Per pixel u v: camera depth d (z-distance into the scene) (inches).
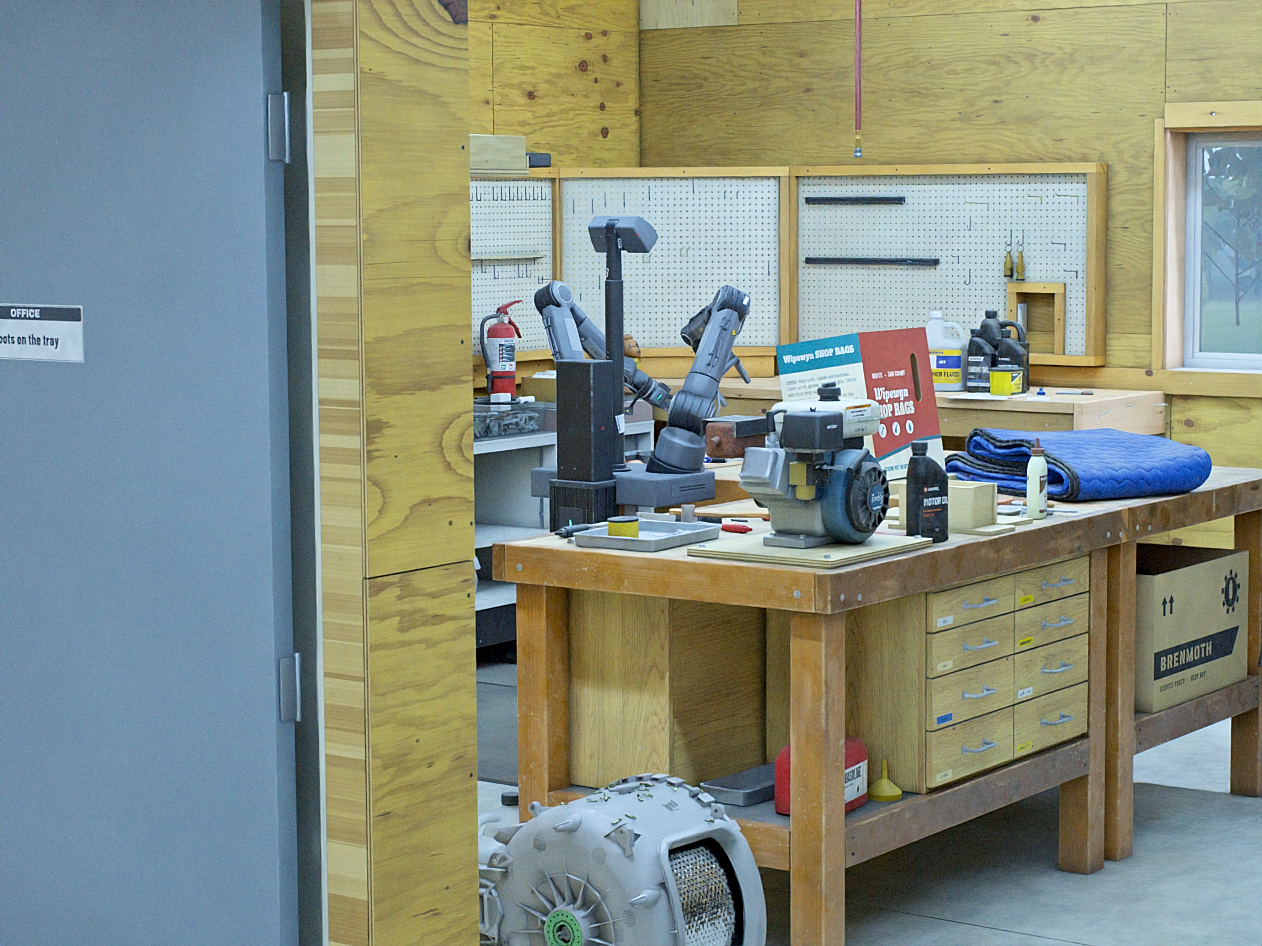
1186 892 264.52
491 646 409.44
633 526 243.16
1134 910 258.03
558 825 210.71
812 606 226.17
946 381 394.10
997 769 255.42
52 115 157.79
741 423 232.51
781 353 286.31
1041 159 401.80
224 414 151.21
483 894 217.65
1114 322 397.04
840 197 419.21
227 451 151.32
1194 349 396.49
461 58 151.57
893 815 238.64
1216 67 384.12
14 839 165.59
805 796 230.08
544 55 423.28
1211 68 384.58
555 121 426.48
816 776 229.24
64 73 156.84
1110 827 276.76
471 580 154.89
